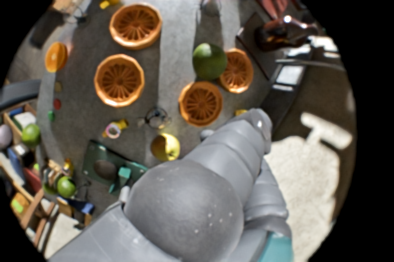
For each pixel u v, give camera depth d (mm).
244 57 212
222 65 169
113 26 146
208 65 168
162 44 196
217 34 199
